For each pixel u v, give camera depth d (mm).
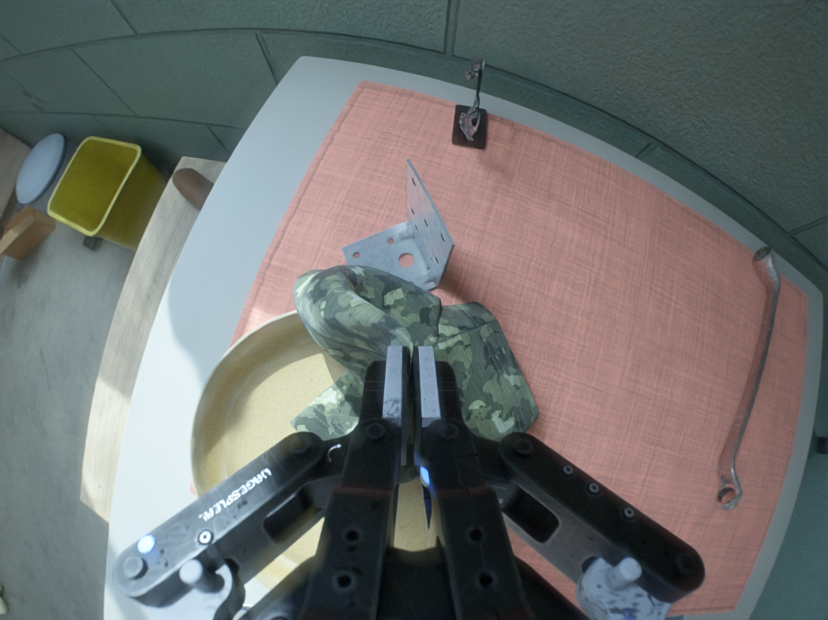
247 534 60
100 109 547
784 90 142
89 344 987
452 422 86
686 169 292
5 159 835
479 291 264
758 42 126
